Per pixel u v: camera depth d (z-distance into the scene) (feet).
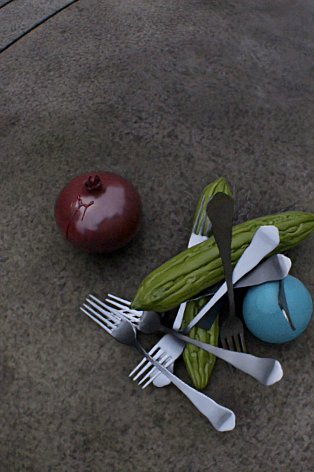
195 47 1.557
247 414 0.908
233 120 1.350
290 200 1.198
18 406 0.914
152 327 0.974
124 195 0.987
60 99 1.409
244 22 1.676
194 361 0.898
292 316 0.816
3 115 1.383
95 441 0.878
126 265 1.103
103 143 1.301
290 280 0.866
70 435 0.884
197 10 1.721
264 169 1.251
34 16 1.740
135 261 1.108
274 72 1.488
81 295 1.063
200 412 0.916
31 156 1.283
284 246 0.956
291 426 0.885
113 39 1.592
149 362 0.926
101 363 0.977
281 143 1.304
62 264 1.104
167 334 0.932
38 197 1.207
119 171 1.247
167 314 1.039
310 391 0.927
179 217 1.171
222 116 1.358
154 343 1.003
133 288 1.072
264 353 0.984
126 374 0.964
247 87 1.436
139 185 1.222
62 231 0.987
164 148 1.289
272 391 0.934
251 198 1.200
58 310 1.043
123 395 0.938
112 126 1.337
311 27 1.696
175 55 1.527
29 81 1.471
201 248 0.878
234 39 1.596
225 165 1.257
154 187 1.219
